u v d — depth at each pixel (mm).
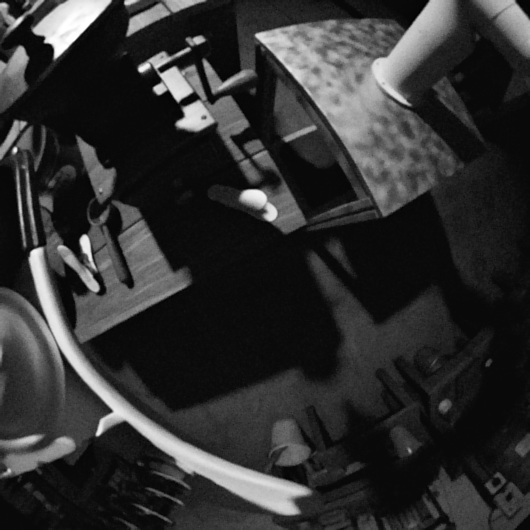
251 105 971
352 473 986
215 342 1090
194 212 260
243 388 1117
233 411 1136
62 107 69
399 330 1079
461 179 983
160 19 155
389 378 985
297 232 1033
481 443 399
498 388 717
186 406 1138
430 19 94
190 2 150
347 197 869
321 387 1114
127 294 271
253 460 1187
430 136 277
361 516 534
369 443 724
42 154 160
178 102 154
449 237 1023
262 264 1049
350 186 766
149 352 1104
